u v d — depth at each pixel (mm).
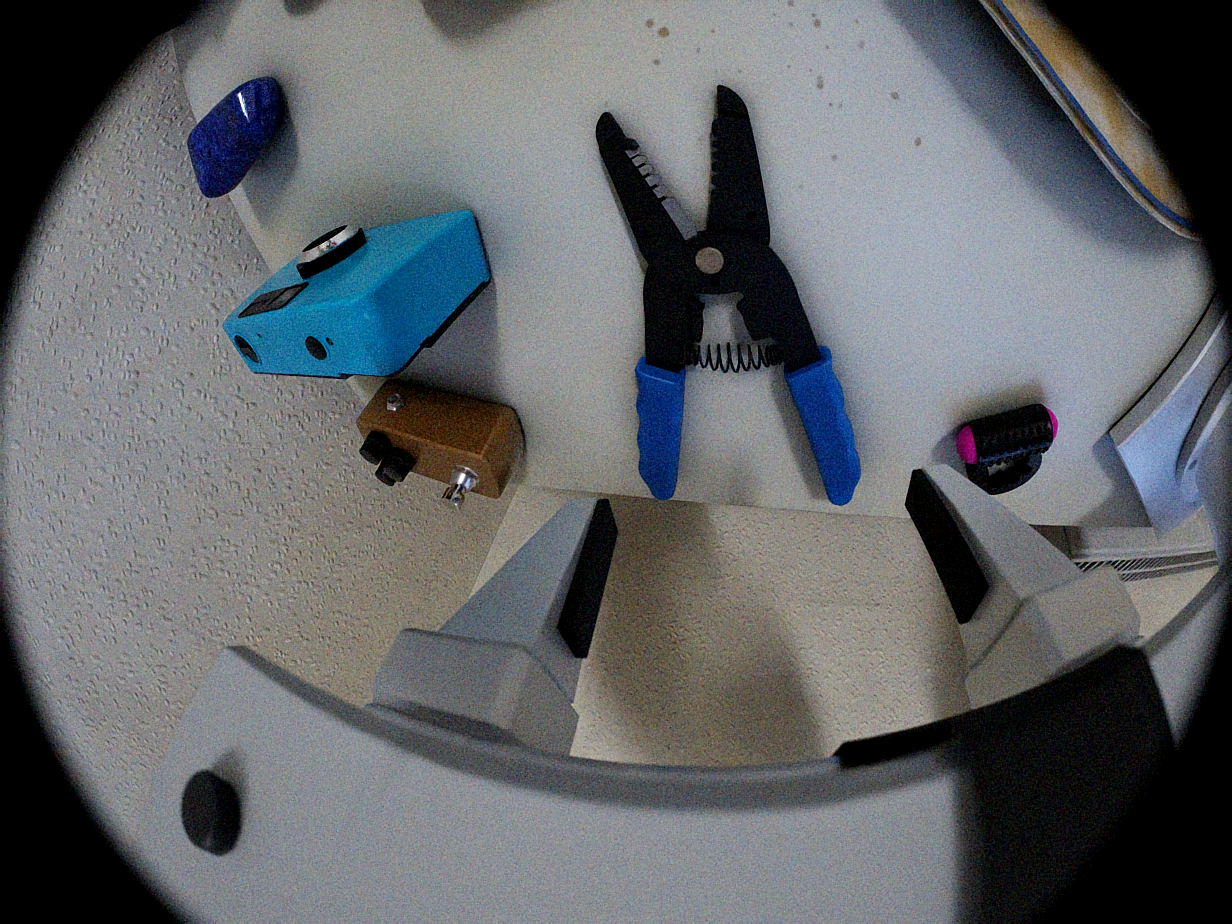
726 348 138
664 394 148
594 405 183
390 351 97
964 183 60
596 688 318
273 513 201
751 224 95
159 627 108
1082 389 79
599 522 63
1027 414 96
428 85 76
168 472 125
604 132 83
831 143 71
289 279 109
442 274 108
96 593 67
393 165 102
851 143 68
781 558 351
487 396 198
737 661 304
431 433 186
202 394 145
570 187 103
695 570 368
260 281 169
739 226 97
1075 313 63
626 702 305
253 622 178
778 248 102
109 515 83
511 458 206
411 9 50
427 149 96
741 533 379
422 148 96
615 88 74
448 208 116
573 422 197
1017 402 103
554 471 239
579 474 234
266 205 116
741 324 128
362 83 72
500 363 176
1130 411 65
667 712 291
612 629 351
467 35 61
